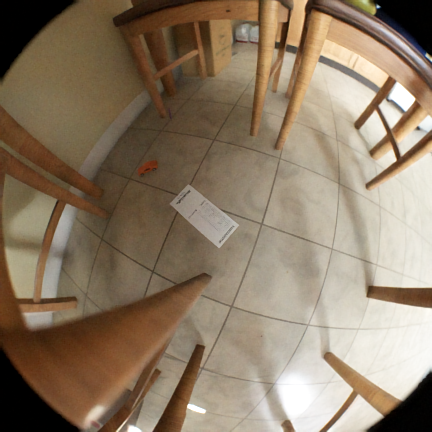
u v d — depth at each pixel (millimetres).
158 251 386
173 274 368
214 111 532
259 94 316
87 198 451
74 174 308
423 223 342
